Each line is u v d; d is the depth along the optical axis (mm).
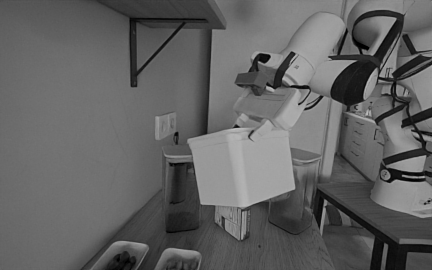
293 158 627
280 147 568
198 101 1316
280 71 498
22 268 387
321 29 501
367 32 615
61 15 407
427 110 773
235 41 1216
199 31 1220
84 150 485
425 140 2420
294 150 704
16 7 343
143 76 695
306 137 1235
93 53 487
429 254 2128
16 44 342
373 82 514
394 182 864
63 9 410
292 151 692
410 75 743
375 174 3303
